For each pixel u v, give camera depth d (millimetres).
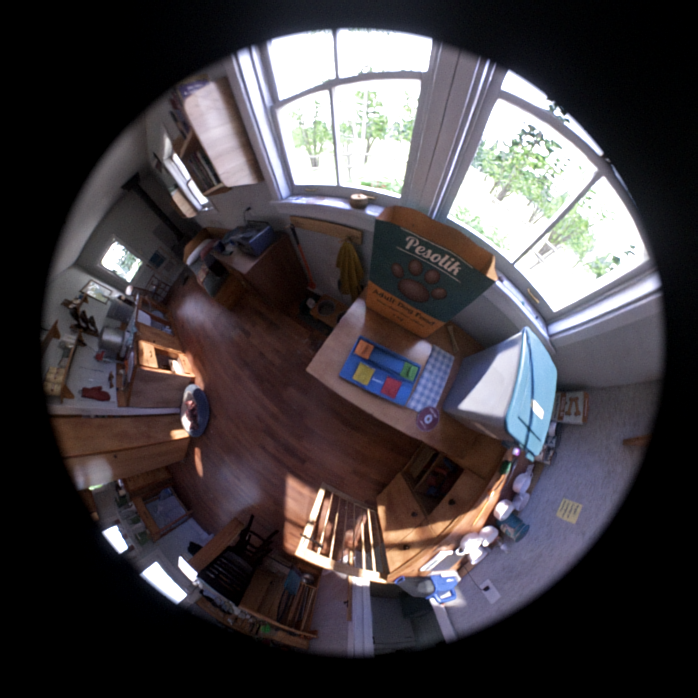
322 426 1118
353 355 596
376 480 959
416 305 465
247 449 1021
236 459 972
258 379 1228
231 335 1361
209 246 1207
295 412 1150
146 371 529
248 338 1345
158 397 683
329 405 1169
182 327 1437
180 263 1788
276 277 920
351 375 575
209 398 1153
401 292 455
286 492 900
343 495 861
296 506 848
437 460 695
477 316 525
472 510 233
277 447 1049
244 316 1421
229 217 823
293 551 573
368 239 555
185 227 1380
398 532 387
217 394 1171
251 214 696
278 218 658
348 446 1066
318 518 806
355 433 1099
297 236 691
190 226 1480
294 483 940
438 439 511
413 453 1025
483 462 386
